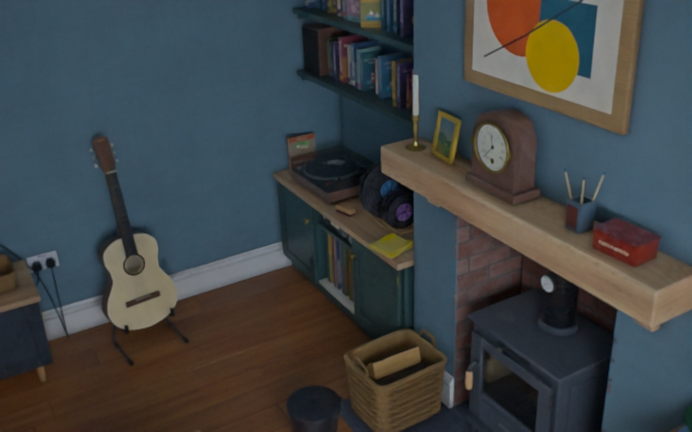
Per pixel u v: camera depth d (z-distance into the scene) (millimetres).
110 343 3950
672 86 1992
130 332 4036
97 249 3976
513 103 2549
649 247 2078
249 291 4366
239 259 4422
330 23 3739
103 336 4012
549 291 2782
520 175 2448
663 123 2045
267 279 4481
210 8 3838
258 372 3681
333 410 3088
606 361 2742
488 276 3216
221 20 3889
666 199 2097
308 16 3925
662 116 2042
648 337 2278
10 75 3469
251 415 3402
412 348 3310
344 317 4086
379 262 3514
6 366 3499
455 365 3306
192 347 3890
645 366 2317
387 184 3659
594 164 2298
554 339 2818
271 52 4094
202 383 3621
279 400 3486
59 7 3475
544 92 2374
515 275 3298
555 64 2304
